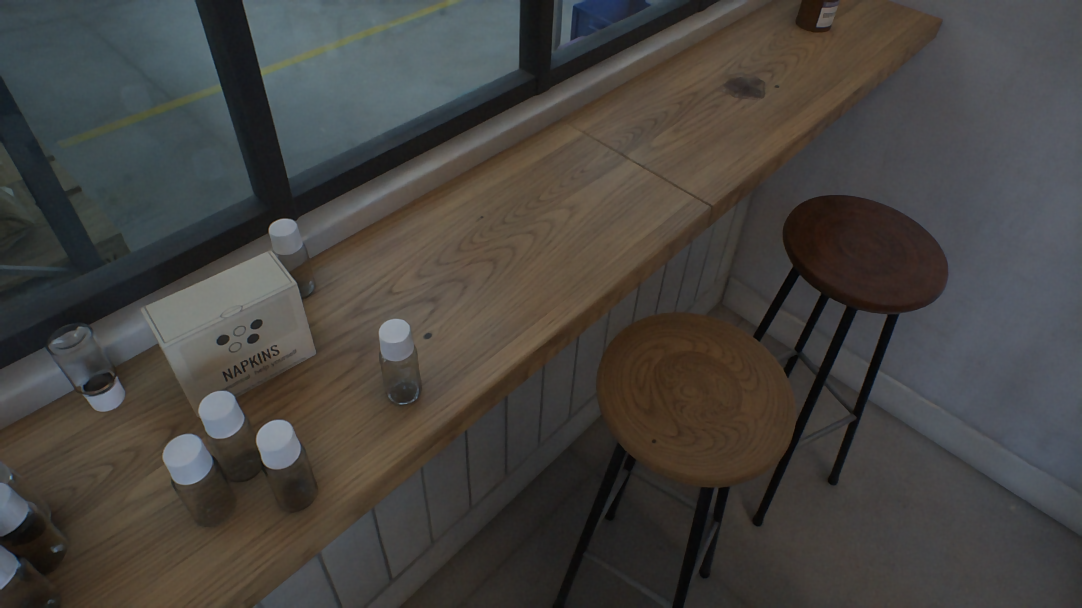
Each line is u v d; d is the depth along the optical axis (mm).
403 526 1381
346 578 1310
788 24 1363
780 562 1675
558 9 2784
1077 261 1485
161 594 550
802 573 1659
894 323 1436
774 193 1951
